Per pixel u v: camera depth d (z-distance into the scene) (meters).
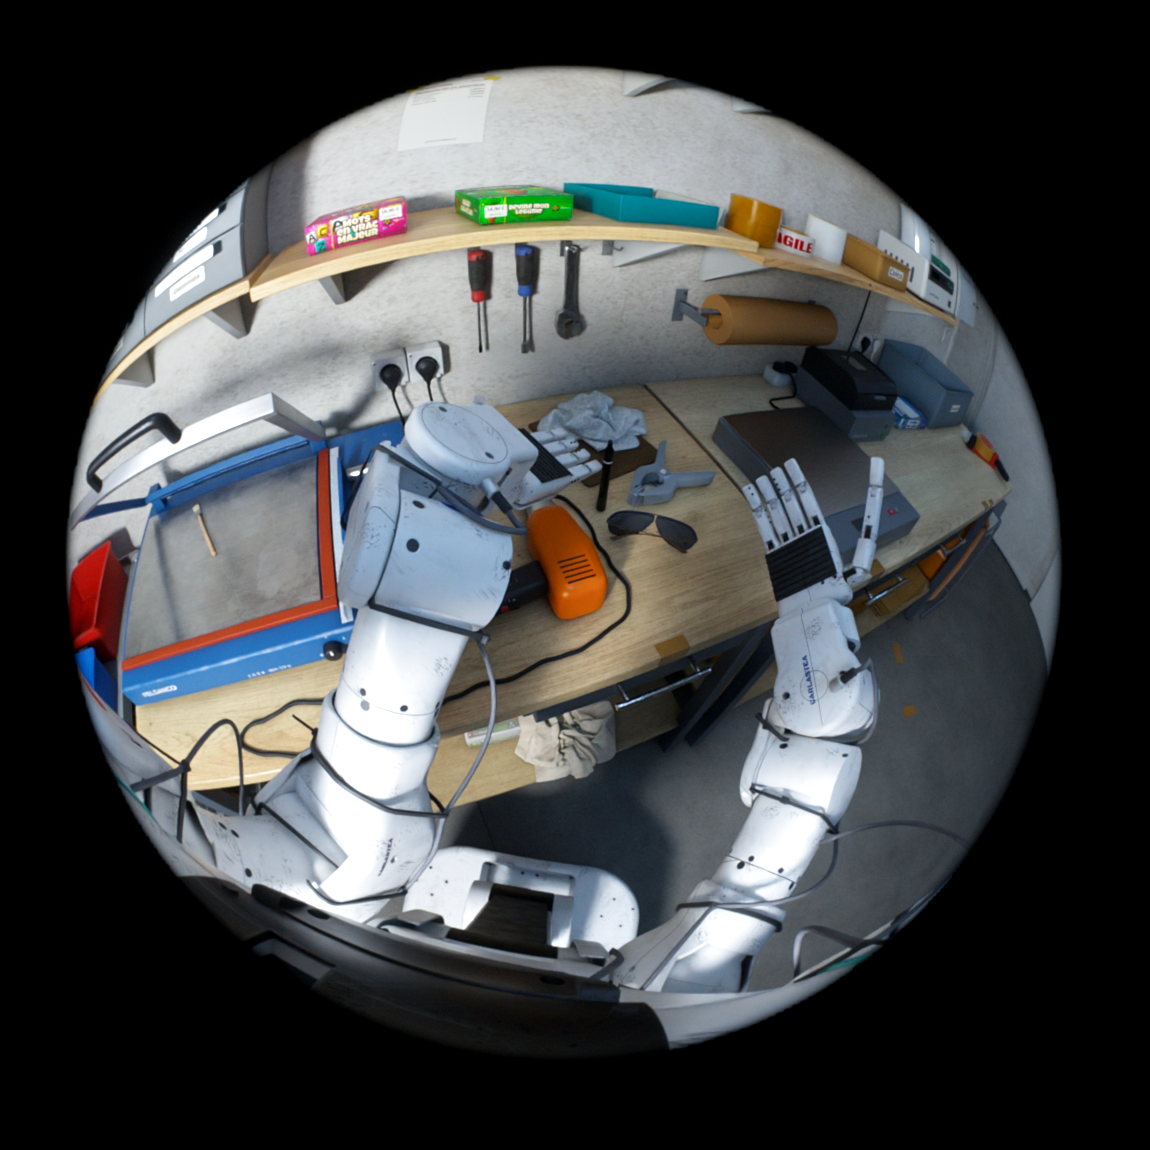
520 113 0.503
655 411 1.027
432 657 0.291
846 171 0.662
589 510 0.816
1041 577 1.757
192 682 0.511
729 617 0.692
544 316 0.885
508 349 0.916
